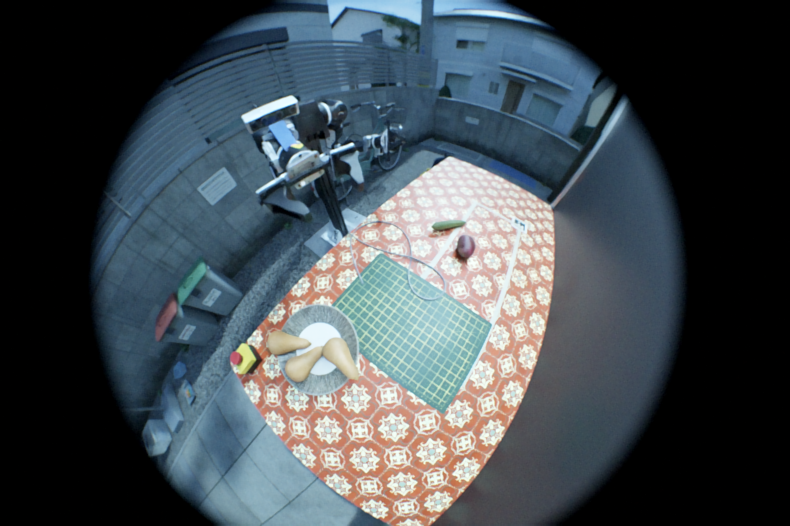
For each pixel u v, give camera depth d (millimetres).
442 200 689
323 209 1894
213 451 586
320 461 263
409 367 384
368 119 1714
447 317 441
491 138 2394
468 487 207
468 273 507
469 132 2580
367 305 467
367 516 490
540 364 332
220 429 721
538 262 519
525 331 404
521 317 426
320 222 1776
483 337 407
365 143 553
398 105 1869
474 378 360
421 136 2886
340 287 500
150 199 425
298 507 479
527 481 120
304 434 298
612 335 154
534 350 373
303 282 513
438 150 2767
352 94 1277
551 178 2121
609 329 167
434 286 487
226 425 754
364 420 324
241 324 1220
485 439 276
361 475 248
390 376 375
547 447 147
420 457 271
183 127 390
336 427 314
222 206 1027
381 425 318
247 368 341
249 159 1000
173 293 788
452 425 307
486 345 398
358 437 302
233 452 638
